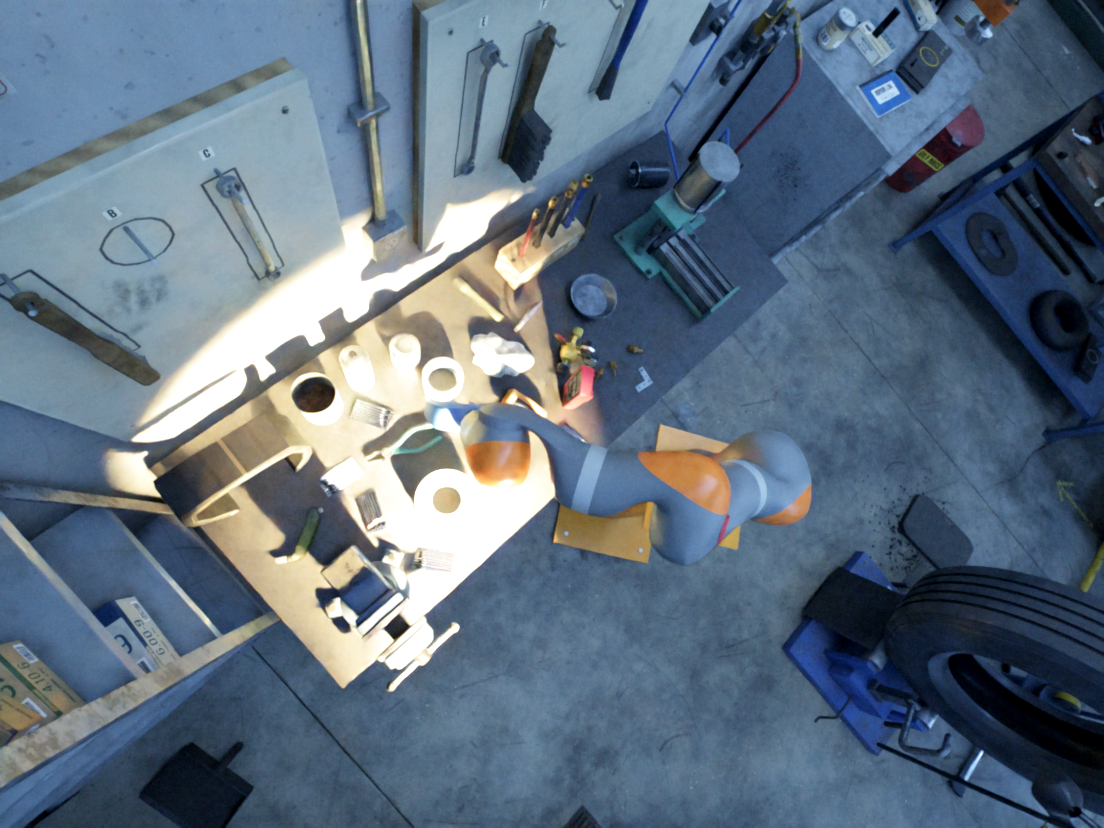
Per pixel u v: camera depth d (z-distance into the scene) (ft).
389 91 2.712
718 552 8.282
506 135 3.633
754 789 7.722
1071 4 13.616
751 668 8.065
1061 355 10.225
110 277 2.279
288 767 6.276
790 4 5.868
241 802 6.084
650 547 8.000
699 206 4.736
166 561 4.905
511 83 3.163
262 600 6.187
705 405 8.719
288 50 2.135
